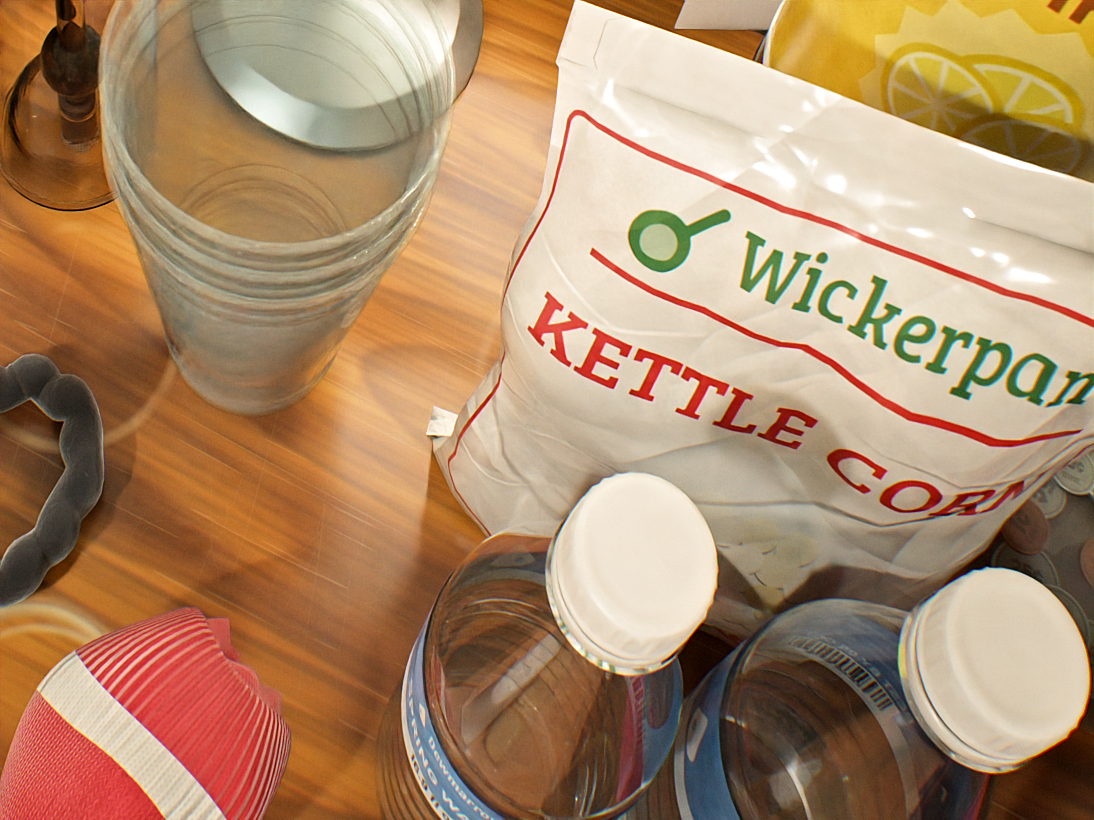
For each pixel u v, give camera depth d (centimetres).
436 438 51.6
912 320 33.5
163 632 42.6
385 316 53.8
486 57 59.9
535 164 57.7
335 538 49.6
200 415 51.2
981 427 34.4
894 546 39.8
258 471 50.5
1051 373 33.3
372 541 49.7
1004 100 35.9
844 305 34.1
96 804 39.4
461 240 55.7
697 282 35.0
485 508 48.0
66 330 52.3
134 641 42.5
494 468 46.3
